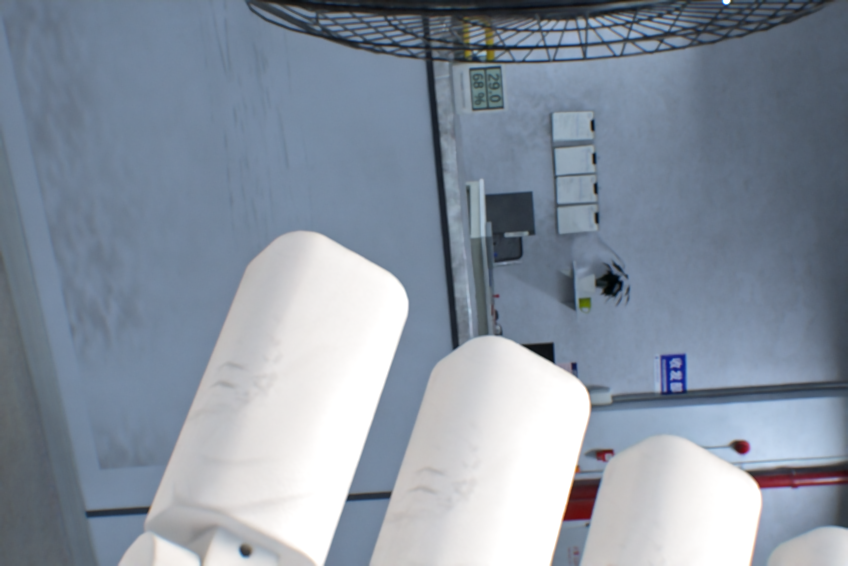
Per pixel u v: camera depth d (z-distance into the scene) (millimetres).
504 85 3711
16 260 3801
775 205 13769
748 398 14552
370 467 4062
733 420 14597
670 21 13042
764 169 13620
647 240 13929
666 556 174
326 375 163
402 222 3753
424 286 3829
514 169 13640
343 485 161
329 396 163
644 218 13835
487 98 3721
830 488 15069
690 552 175
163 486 161
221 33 3551
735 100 13343
